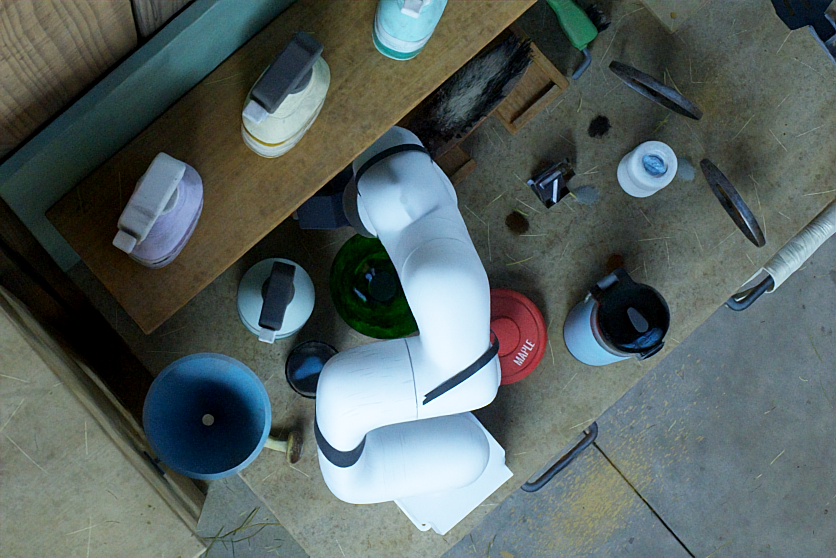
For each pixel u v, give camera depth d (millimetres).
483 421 2529
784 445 3390
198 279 2039
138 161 2057
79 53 1652
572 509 3374
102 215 2049
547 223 2569
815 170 2579
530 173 2579
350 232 2567
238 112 2065
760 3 2614
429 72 2072
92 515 1550
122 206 2050
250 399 2212
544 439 2525
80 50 1645
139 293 2036
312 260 2562
